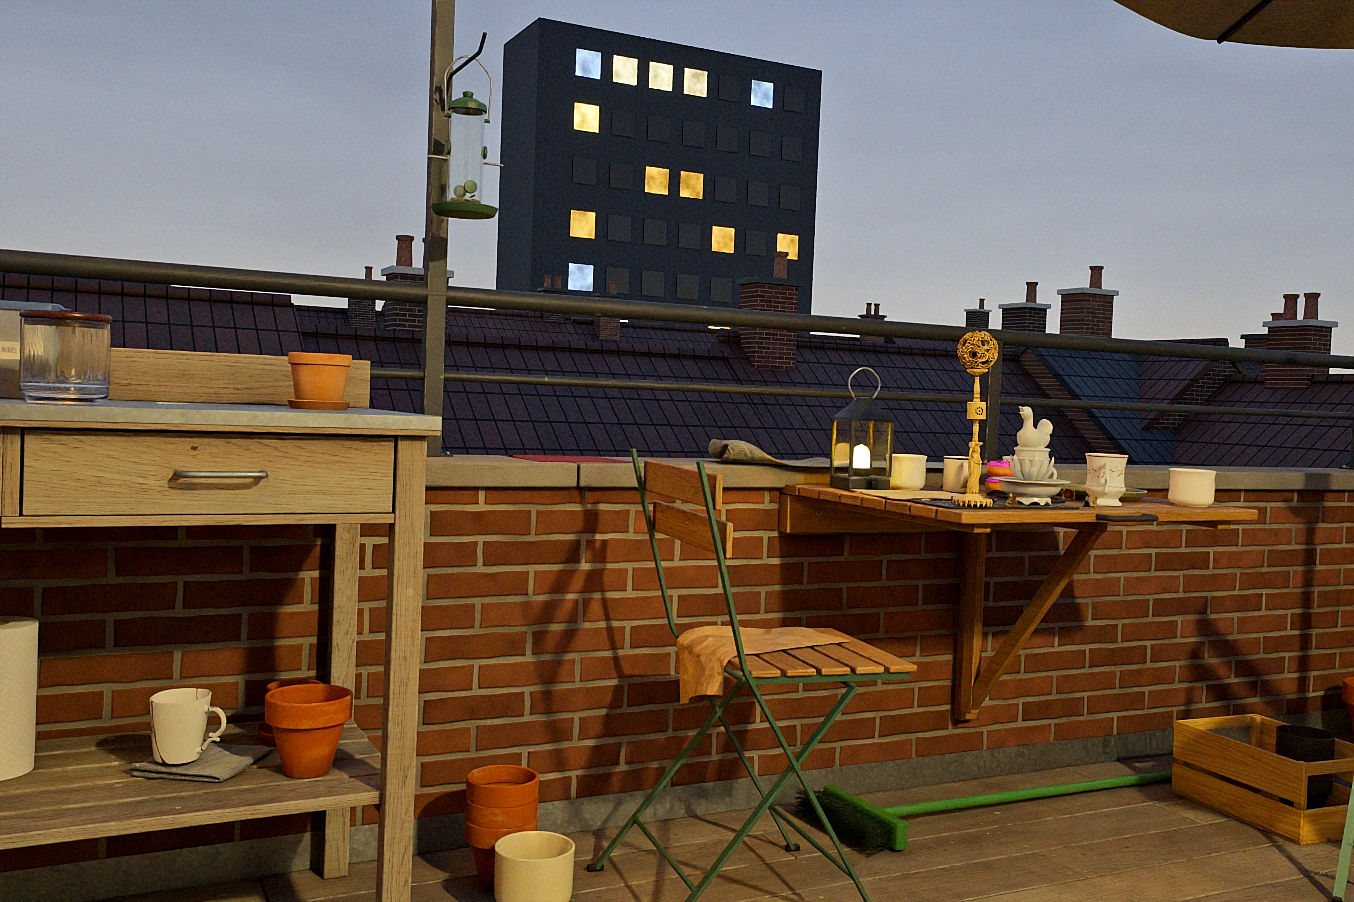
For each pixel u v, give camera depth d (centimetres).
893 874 240.2
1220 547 340.6
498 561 245.8
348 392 226.8
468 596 243.3
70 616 211.5
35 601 209.0
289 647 228.2
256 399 219.6
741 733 273.5
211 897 217.8
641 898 223.7
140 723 217.3
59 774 189.9
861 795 287.6
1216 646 341.7
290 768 191.2
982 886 236.1
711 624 268.7
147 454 168.3
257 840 227.2
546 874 206.3
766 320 289.2
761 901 224.5
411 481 184.5
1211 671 341.3
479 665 245.0
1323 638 362.0
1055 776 309.4
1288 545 353.2
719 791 271.5
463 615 243.0
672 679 265.0
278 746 191.7
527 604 249.0
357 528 226.3
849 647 229.5
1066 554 265.5
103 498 166.1
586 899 222.3
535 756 251.4
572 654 254.0
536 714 251.1
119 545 214.4
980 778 305.5
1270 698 352.8
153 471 168.7
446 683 242.1
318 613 230.2
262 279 237.5
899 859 248.1
